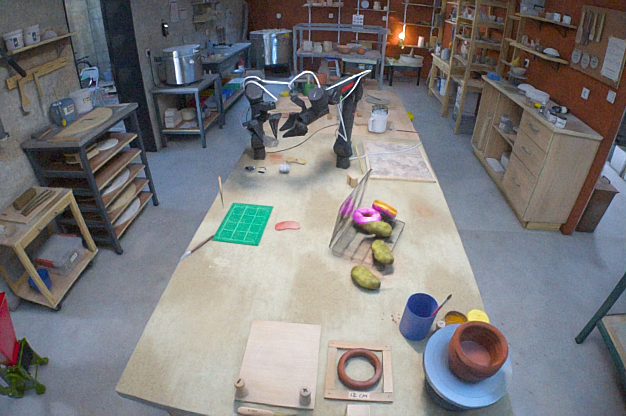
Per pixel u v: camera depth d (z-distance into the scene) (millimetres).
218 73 3825
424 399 694
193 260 1092
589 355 1446
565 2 2112
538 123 2137
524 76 2799
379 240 1073
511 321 1721
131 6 2704
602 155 1908
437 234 1196
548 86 2565
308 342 832
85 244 2299
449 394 599
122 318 1768
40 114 1892
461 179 3078
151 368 757
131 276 2051
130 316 1785
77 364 1485
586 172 2048
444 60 4531
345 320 898
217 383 737
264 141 1250
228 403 696
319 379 752
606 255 2113
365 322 890
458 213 2618
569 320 1669
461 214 2607
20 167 1771
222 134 3962
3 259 1652
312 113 1225
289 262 1089
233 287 998
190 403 689
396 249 1134
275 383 735
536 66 2743
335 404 697
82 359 1515
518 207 2433
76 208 1854
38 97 1846
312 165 1633
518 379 1414
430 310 845
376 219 1184
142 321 1762
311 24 2964
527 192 2300
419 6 5758
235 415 672
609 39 1651
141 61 3063
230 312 919
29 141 1768
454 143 3787
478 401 578
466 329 660
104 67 7184
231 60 4249
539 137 2129
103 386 1404
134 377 731
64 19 1927
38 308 1762
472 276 1015
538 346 1557
